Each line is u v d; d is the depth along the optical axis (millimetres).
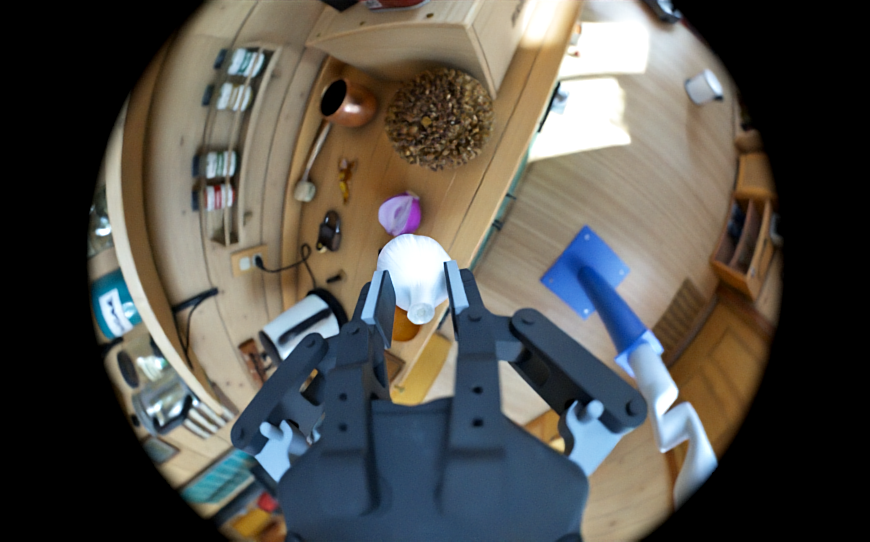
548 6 149
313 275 544
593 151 849
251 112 208
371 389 54
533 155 995
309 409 58
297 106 324
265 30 130
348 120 306
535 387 63
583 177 918
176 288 214
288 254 521
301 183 419
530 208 1087
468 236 348
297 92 300
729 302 397
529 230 1122
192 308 250
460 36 124
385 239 412
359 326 75
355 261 460
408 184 362
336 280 489
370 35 145
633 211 835
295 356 63
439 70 186
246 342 471
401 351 487
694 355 624
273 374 55
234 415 434
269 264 487
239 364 460
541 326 64
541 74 221
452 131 201
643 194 778
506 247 1200
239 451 423
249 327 479
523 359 71
